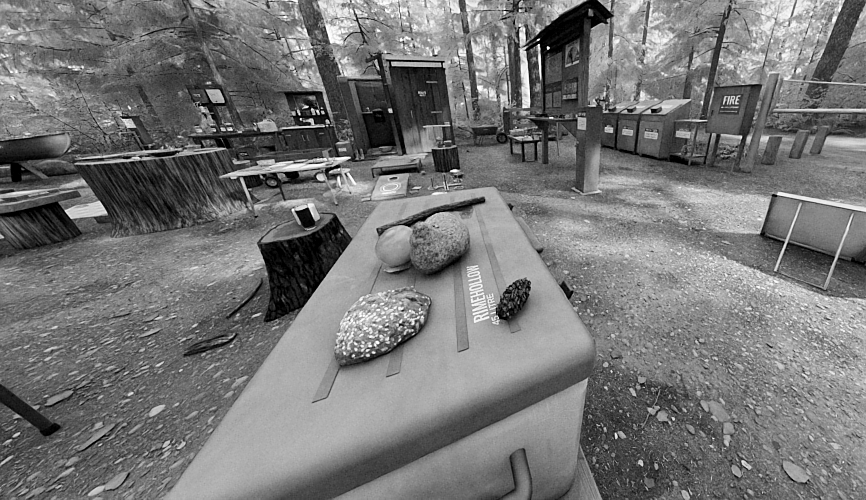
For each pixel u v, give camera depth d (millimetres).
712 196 2764
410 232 426
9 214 1874
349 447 200
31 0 5759
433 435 222
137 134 4453
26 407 738
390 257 396
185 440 764
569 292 412
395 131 5639
